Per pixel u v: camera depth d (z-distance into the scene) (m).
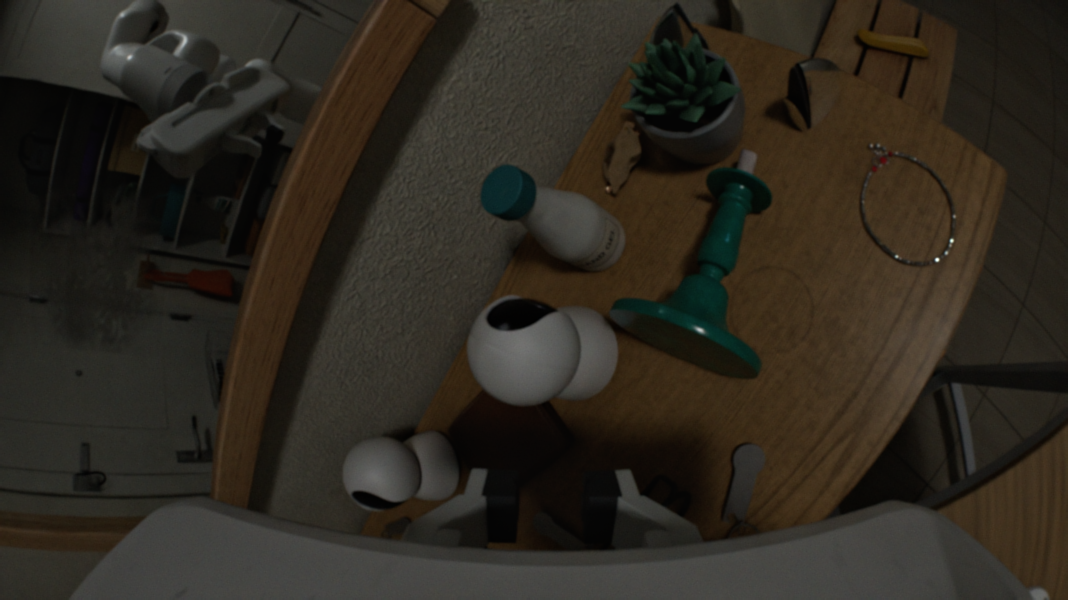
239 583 0.055
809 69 0.182
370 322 0.351
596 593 0.060
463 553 0.072
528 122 0.329
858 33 0.486
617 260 0.328
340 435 0.409
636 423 0.304
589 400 0.332
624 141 0.316
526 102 0.314
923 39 0.393
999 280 0.539
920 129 0.169
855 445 0.199
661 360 0.297
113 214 0.150
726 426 0.260
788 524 0.219
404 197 0.300
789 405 0.233
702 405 0.273
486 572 0.066
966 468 0.505
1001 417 0.503
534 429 0.341
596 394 0.328
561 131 0.358
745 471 0.241
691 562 0.065
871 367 0.198
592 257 0.301
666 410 0.290
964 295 0.153
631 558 0.068
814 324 0.228
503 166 0.238
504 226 0.388
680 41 0.266
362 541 0.073
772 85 0.247
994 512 0.142
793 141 0.239
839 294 0.217
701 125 0.245
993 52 0.396
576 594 0.060
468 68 0.263
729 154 0.269
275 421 0.338
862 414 0.199
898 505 0.063
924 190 0.172
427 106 0.264
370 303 0.339
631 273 0.319
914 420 0.710
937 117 0.413
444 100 0.269
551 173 0.384
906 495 0.685
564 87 0.327
